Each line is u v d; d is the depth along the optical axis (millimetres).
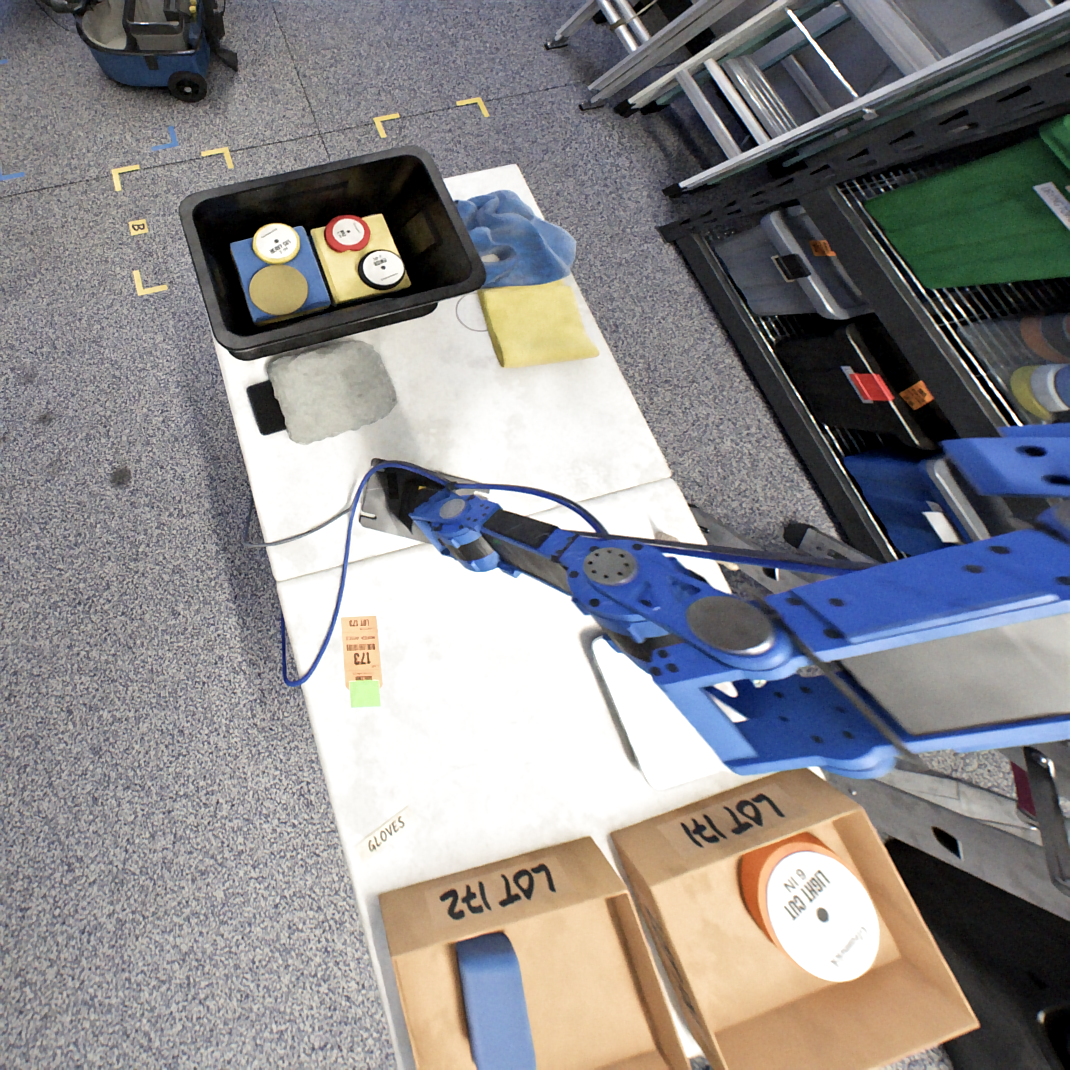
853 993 515
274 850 1119
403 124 1722
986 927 948
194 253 570
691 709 239
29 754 1170
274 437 698
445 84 1776
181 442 1391
